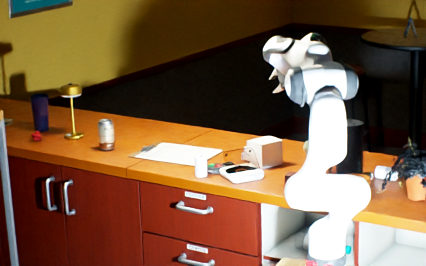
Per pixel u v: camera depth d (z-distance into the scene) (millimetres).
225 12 6645
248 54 6991
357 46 7260
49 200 3780
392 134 7279
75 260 3840
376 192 3186
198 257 3468
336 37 7341
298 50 2847
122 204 3611
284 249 3367
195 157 3403
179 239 3509
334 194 2708
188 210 3379
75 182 3723
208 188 3355
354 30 7231
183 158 3633
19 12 4902
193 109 6461
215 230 3390
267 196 3222
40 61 5111
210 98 6626
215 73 6638
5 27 4849
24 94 5039
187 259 3500
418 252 3294
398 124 7235
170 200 3472
